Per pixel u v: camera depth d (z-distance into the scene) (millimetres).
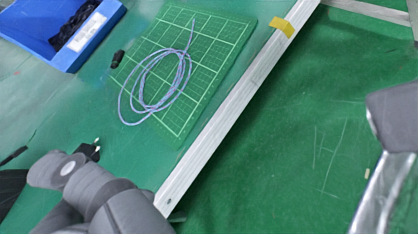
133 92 481
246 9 458
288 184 1014
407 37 1107
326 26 1349
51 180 127
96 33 638
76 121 529
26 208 449
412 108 71
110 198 112
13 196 474
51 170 132
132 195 113
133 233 97
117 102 494
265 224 977
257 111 1268
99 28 640
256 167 1116
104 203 110
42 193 451
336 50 1240
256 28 417
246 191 1080
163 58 495
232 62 397
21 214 447
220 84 387
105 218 104
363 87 1080
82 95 577
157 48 526
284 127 1153
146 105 434
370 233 69
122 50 578
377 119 76
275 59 395
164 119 400
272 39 385
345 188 914
